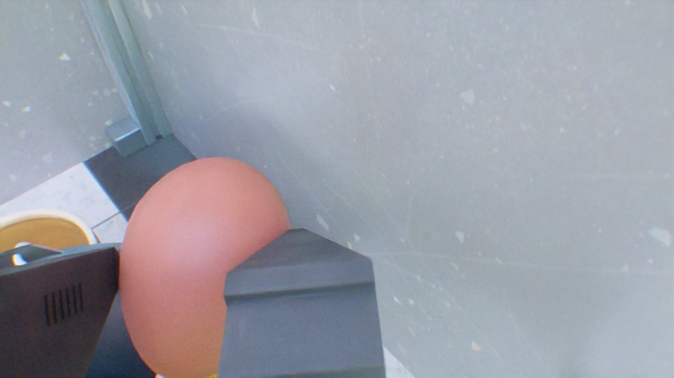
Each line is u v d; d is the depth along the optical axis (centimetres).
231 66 46.2
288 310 8.3
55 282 14.1
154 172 73.4
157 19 55.3
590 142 20.9
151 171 73.6
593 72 19.1
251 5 37.1
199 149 70.9
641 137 19.0
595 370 28.5
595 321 26.4
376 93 30.8
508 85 22.6
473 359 39.7
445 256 34.7
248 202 16.7
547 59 20.4
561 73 20.2
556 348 30.4
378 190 37.1
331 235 49.2
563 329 28.9
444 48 24.5
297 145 44.1
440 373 46.4
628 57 17.8
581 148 21.4
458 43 23.6
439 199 31.6
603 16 17.7
